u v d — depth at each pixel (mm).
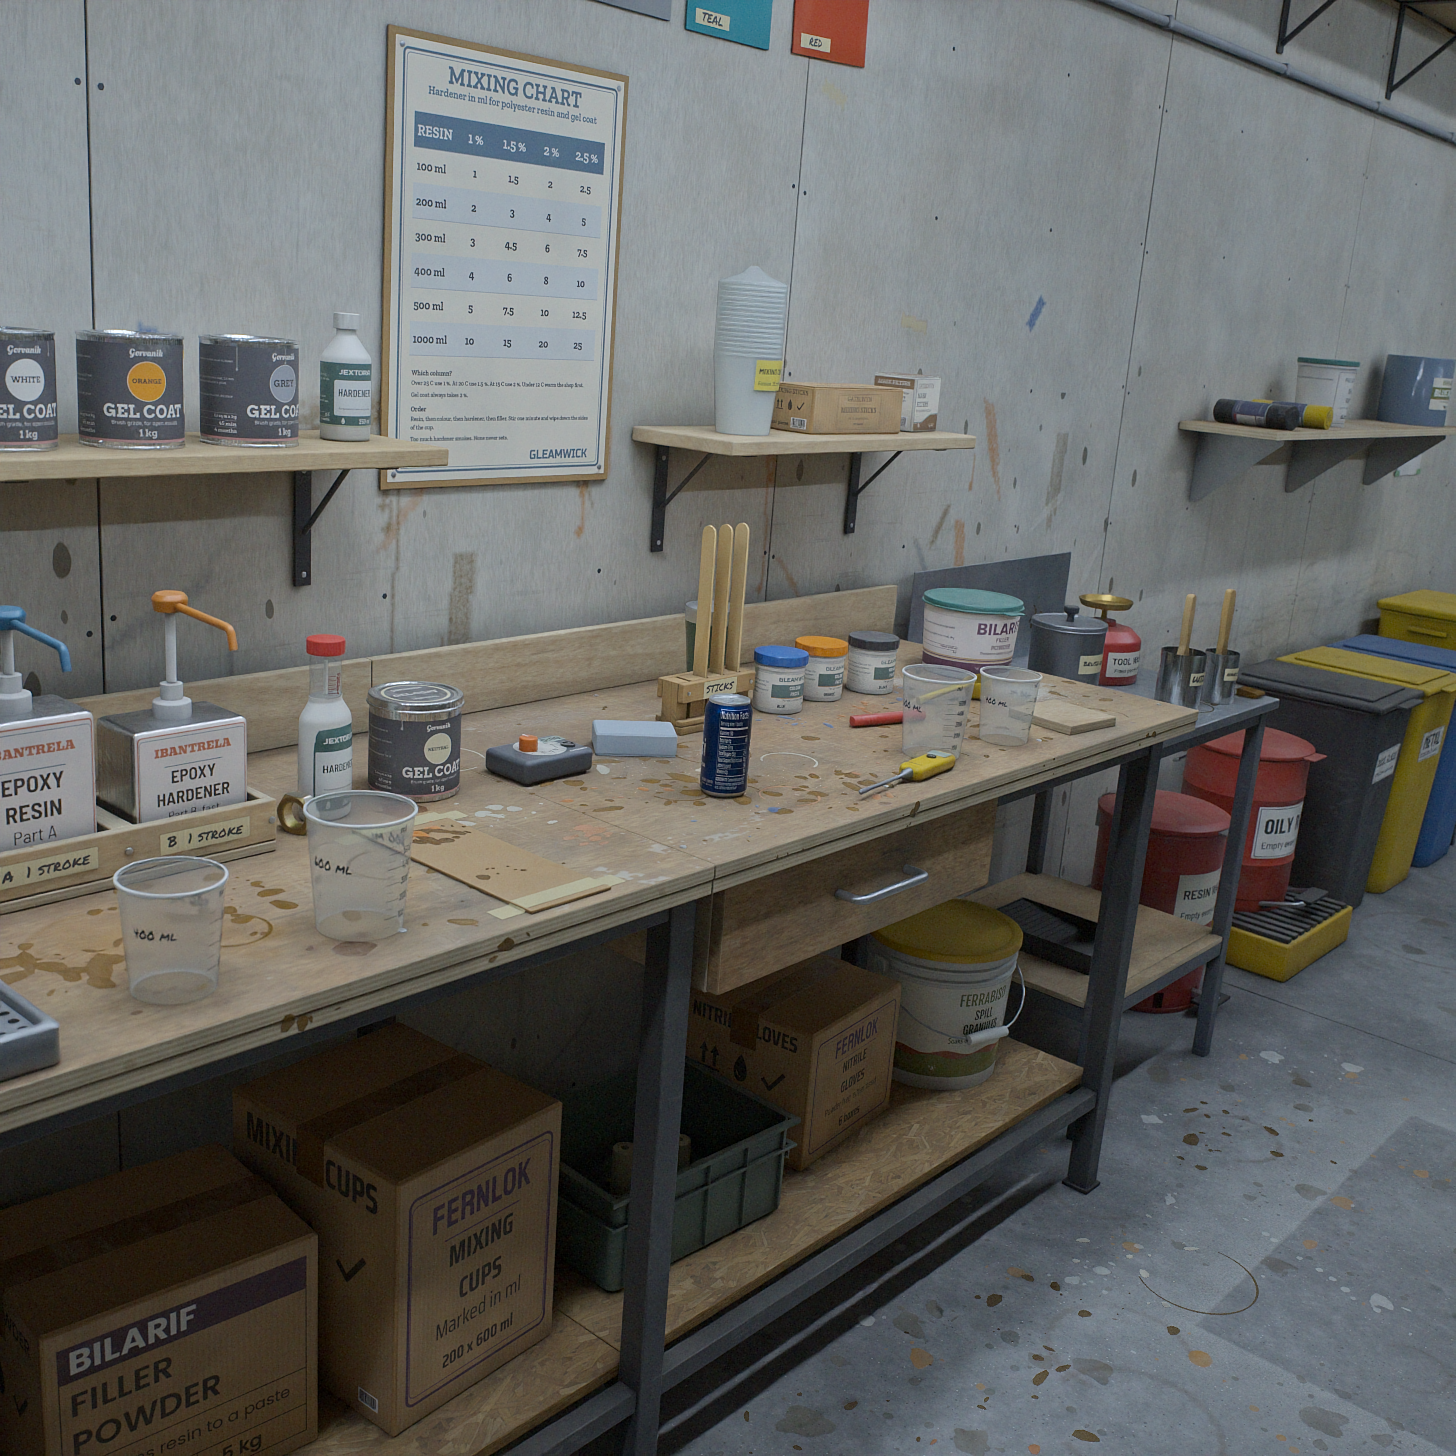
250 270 1880
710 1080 2365
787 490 2736
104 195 1728
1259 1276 2596
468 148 2066
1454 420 5326
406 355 2068
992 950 2629
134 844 1530
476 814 1818
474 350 2150
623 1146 2230
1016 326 3161
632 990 2731
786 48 2481
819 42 2527
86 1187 1744
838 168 2642
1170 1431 2211
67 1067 1185
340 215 1954
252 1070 2156
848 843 1909
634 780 1993
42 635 1396
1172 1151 2975
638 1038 2774
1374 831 4266
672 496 2471
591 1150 2341
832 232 2668
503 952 1506
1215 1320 2470
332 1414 1810
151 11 1719
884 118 2702
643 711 2325
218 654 1968
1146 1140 3009
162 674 1916
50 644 1383
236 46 1802
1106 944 2704
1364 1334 2462
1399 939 4139
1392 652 4695
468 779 1945
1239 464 3827
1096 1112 2768
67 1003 1285
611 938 1686
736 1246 2196
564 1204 2103
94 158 1710
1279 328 4100
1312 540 4606
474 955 1475
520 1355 1936
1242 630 4369
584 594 2424
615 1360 1941
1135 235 3434
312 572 2045
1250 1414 2258
